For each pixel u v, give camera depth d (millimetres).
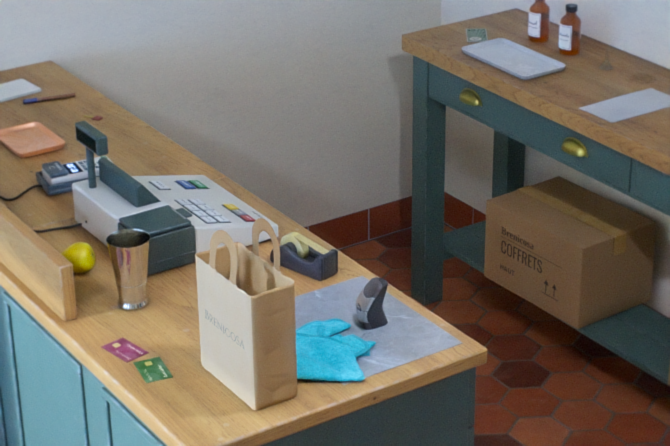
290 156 5402
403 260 5585
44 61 4722
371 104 5515
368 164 5602
